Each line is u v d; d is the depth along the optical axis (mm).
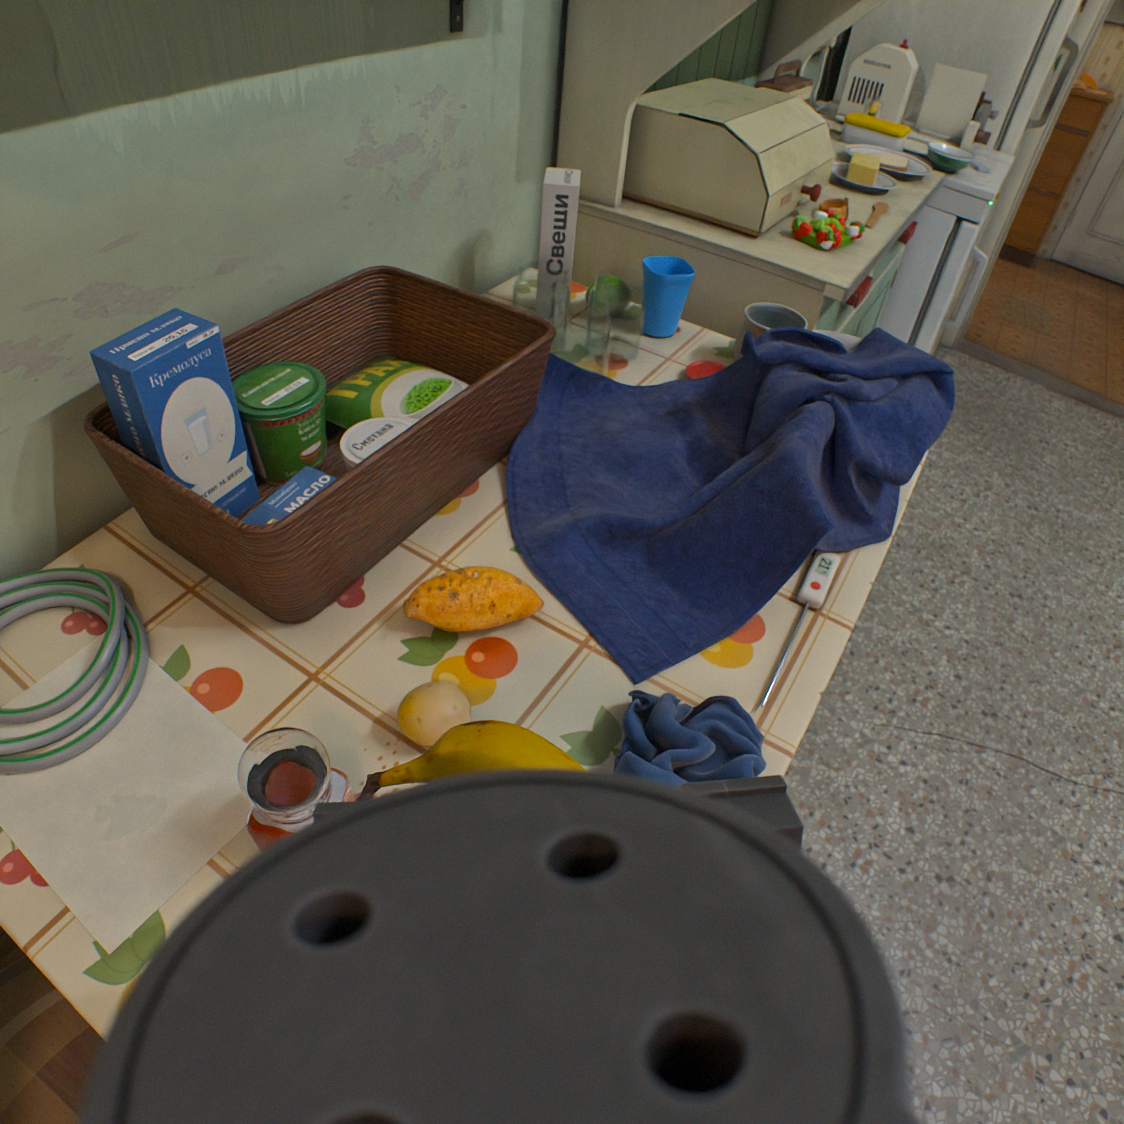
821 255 1032
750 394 840
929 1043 1074
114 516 716
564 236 931
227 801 512
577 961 54
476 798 76
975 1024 1096
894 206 1258
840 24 1397
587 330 1026
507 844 68
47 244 538
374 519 633
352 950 56
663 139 1026
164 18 530
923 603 1770
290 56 641
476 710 587
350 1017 50
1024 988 1138
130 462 564
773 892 59
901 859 1301
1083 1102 1019
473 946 56
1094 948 1190
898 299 1739
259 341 734
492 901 61
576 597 674
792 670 640
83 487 669
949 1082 1033
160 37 535
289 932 58
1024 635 1722
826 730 1494
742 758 535
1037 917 1228
